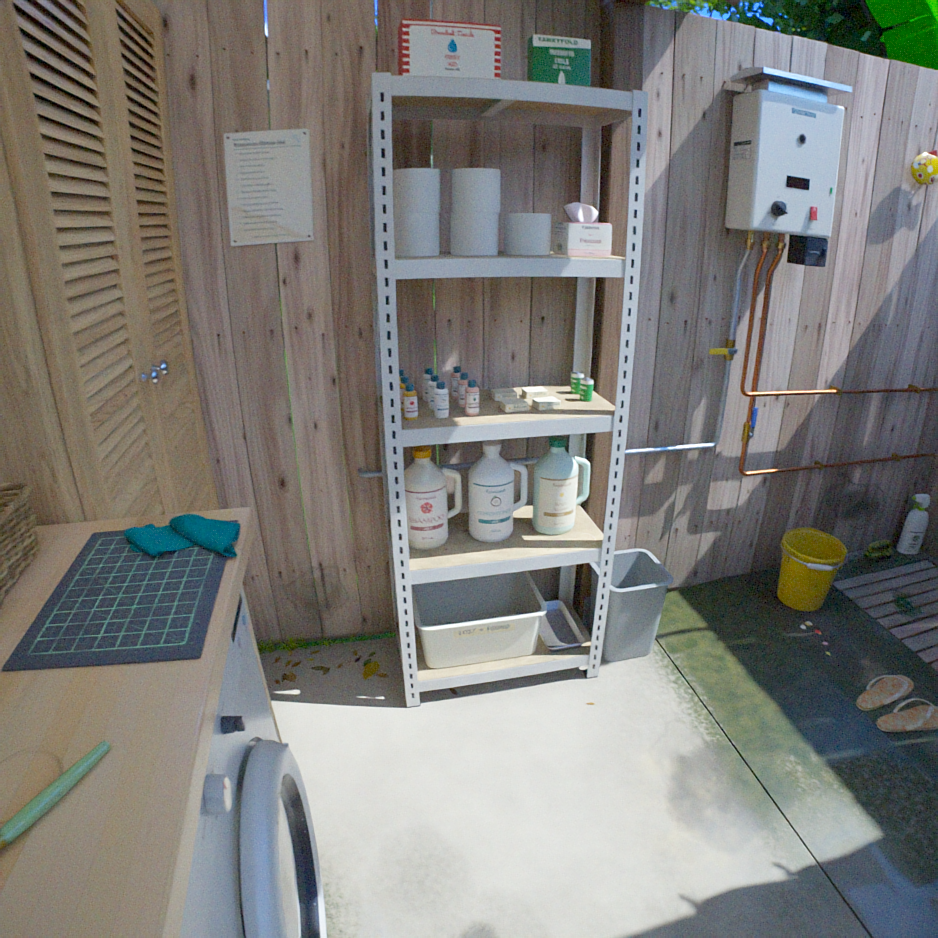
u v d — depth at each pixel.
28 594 0.633
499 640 1.724
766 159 1.483
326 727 1.624
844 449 2.165
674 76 1.478
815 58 1.527
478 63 1.169
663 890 1.164
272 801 0.692
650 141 1.544
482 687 1.794
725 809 1.355
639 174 1.242
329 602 1.907
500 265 1.264
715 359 1.873
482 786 1.452
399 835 1.309
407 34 1.108
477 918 1.117
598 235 1.372
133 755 0.436
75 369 0.784
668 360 1.836
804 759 1.460
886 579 2.221
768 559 2.295
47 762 0.418
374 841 1.290
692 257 1.714
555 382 1.780
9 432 0.745
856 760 1.420
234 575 0.698
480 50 1.158
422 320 1.616
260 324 1.517
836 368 2.003
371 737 1.598
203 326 1.482
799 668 1.771
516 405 1.486
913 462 2.303
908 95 1.635
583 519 1.782
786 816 1.316
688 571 2.211
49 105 0.702
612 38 1.326
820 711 1.599
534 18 1.344
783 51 1.502
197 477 1.480
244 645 0.853
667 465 1.994
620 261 1.319
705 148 1.583
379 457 1.749
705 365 1.873
